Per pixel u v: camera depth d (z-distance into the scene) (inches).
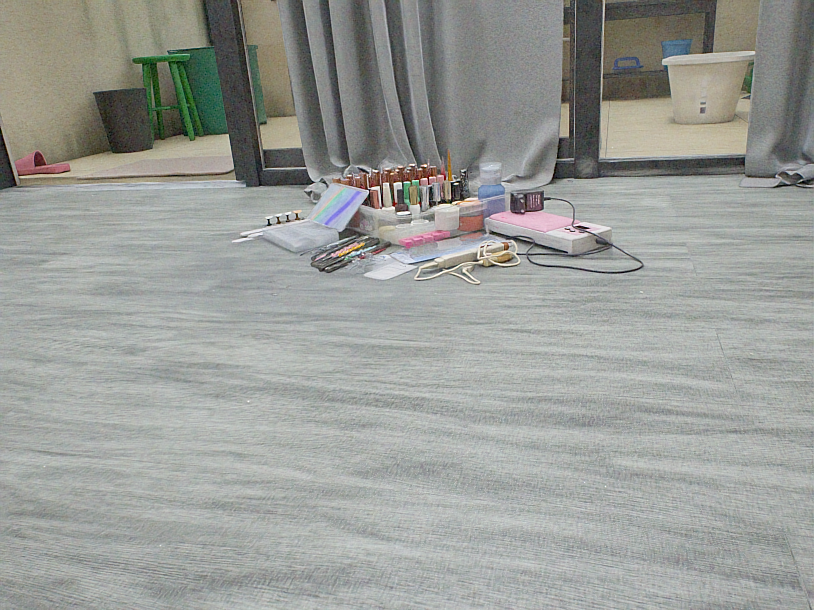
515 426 25.40
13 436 27.65
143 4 138.23
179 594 18.60
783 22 57.51
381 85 71.25
